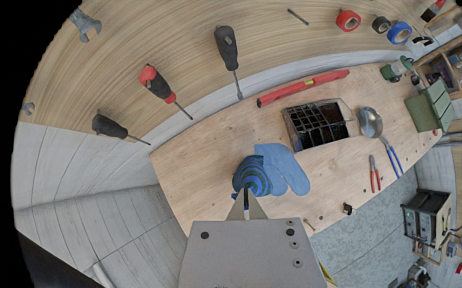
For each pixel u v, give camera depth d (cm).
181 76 26.2
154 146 53.3
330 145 61.1
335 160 61.6
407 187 164.7
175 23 12.8
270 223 11.9
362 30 28.0
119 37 8.3
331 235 158.7
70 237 23.5
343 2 16.4
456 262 91.7
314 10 19.3
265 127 58.9
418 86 63.9
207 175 58.3
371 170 62.1
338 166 61.8
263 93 58.0
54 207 18.6
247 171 28.7
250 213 16.6
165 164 56.7
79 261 23.3
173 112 37.6
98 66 9.4
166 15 10.4
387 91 62.0
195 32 16.9
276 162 59.4
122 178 57.5
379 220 163.1
